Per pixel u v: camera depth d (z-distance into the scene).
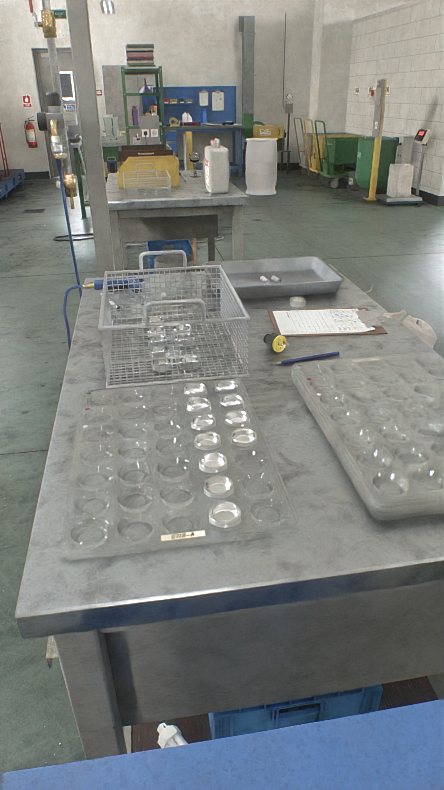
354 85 9.354
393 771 0.425
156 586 0.594
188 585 0.595
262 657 0.778
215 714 0.941
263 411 0.918
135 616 0.588
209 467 0.755
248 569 0.614
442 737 0.448
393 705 1.147
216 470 0.760
